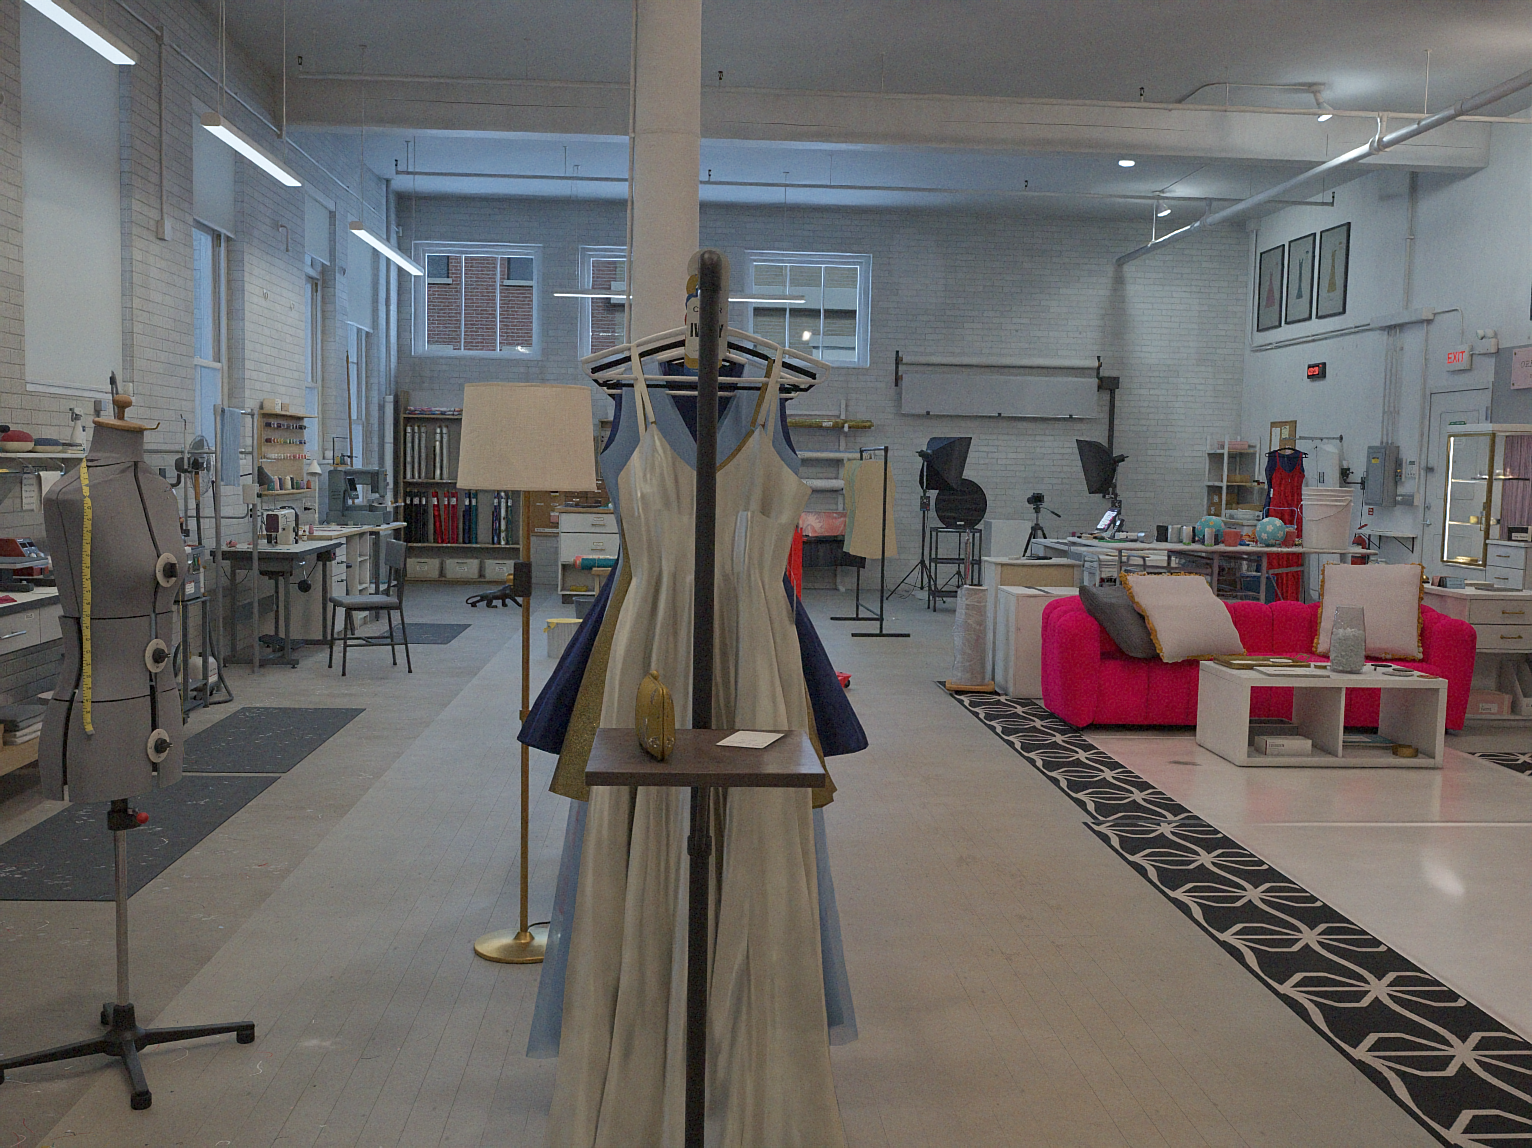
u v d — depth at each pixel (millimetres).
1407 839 5650
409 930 4323
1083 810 6027
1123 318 16511
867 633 11965
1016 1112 3187
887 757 7046
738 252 16198
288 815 5661
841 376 16381
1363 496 13640
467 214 15992
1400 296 13021
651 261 5038
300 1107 3133
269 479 9533
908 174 14213
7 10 6627
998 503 16606
